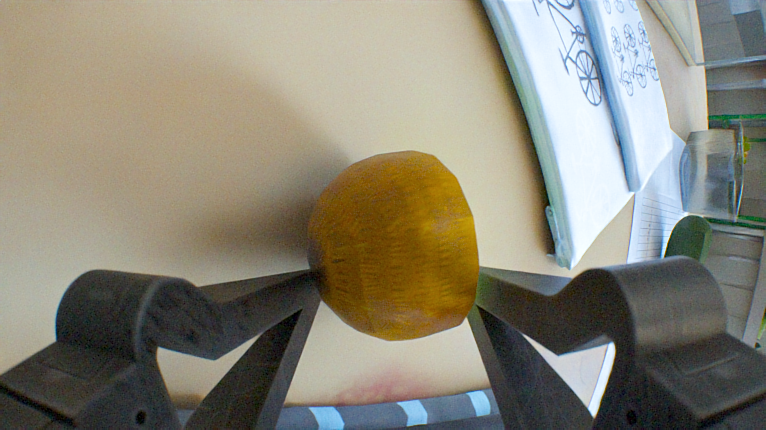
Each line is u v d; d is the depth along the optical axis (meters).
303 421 0.115
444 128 0.135
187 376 0.101
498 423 0.143
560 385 0.064
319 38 0.108
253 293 0.065
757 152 1.191
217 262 0.103
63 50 0.069
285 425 0.111
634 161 0.188
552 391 0.063
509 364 0.071
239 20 0.094
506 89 0.148
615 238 0.215
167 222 0.094
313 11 0.105
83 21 0.070
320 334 0.122
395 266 0.073
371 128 0.121
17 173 0.067
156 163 0.090
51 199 0.074
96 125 0.079
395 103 0.124
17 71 0.062
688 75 0.303
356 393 0.132
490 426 0.140
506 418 0.065
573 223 0.162
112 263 0.086
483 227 0.150
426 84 0.128
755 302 0.881
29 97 0.066
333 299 0.083
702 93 0.346
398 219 0.073
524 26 0.136
